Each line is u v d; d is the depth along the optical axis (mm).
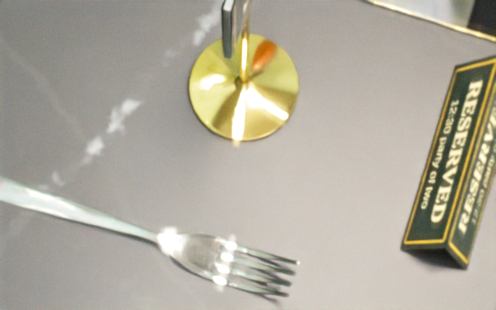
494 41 791
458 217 724
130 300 750
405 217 764
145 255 757
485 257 759
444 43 790
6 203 763
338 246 759
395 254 758
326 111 779
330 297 752
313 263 757
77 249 757
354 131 776
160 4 794
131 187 766
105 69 783
